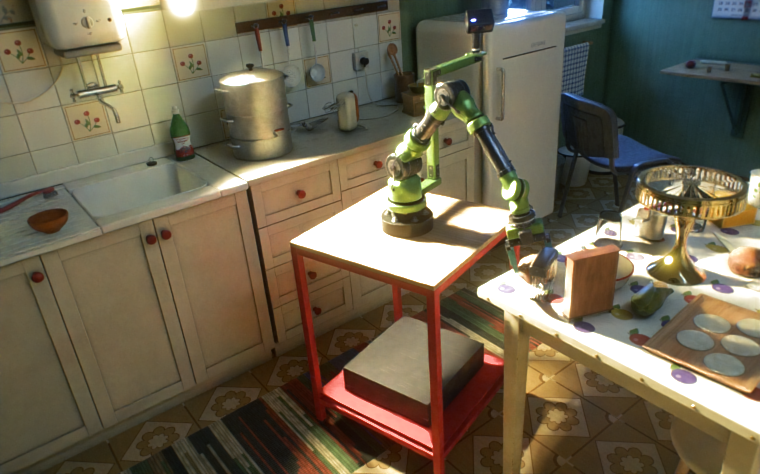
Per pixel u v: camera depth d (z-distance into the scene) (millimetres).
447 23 2928
